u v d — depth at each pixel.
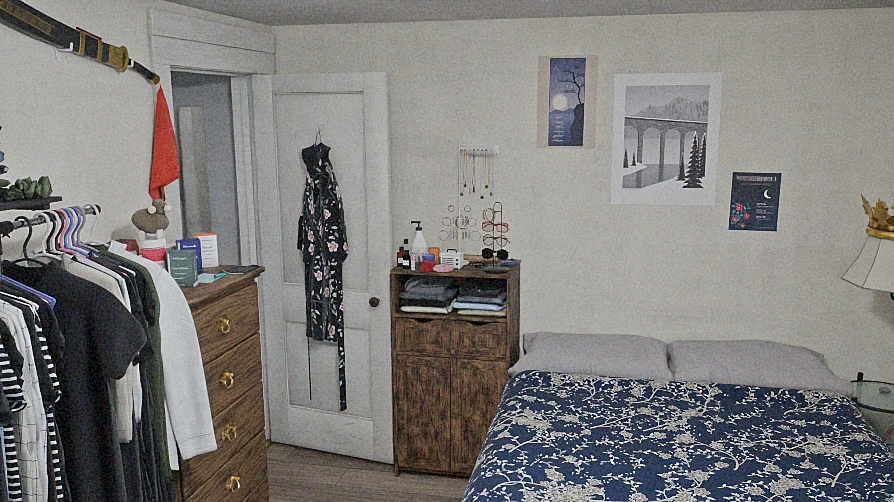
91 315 1.991
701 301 3.792
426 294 3.590
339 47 3.945
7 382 1.679
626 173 3.752
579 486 2.430
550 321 3.977
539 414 2.978
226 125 4.032
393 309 3.616
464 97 3.855
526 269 3.953
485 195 3.926
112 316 2.002
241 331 2.877
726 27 3.534
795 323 3.715
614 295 3.880
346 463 3.925
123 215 2.849
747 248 3.698
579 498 2.352
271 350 4.055
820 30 3.453
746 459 2.612
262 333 4.106
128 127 2.860
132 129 2.884
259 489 3.075
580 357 3.477
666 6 3.310
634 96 3.676
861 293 3.625
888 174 3.504
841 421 2.883
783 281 3.691
